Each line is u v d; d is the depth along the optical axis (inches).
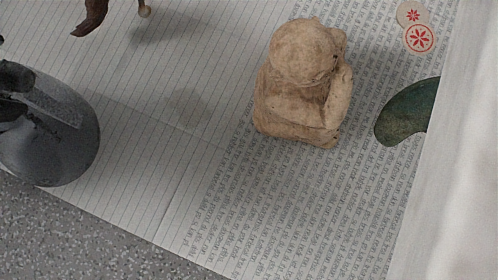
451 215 2.00
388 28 22.79
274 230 21.10
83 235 21.05
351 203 21.32
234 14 22.88
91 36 22.68
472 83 2.17
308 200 21.34
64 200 21.29
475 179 2.00
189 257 20.88
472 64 2.26
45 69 22.38
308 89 18.68
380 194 21.39
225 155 21.68
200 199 21.33
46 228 21.09
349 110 22.07
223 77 22.32
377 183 21.48
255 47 22.59
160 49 22.56
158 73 22.35
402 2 23.04
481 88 2.10
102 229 21.10
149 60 22.46
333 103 18.21
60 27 22.76
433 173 2.36
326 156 21.69
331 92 18.12
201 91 22.20
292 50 16.55
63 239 21.01
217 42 22.63
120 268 20.81
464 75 2.34
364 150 21.74
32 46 22.59
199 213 21.22
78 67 22.40
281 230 21.10
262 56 22.51
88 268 20.79
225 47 22.59
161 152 21.70
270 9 22.93
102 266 20.82
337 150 21.74
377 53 22.56
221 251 20.93
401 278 2.32
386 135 21.79
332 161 21.65
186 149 21.72
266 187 21.43
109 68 22.39
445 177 2.15
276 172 21.55
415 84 22.23
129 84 22.26
